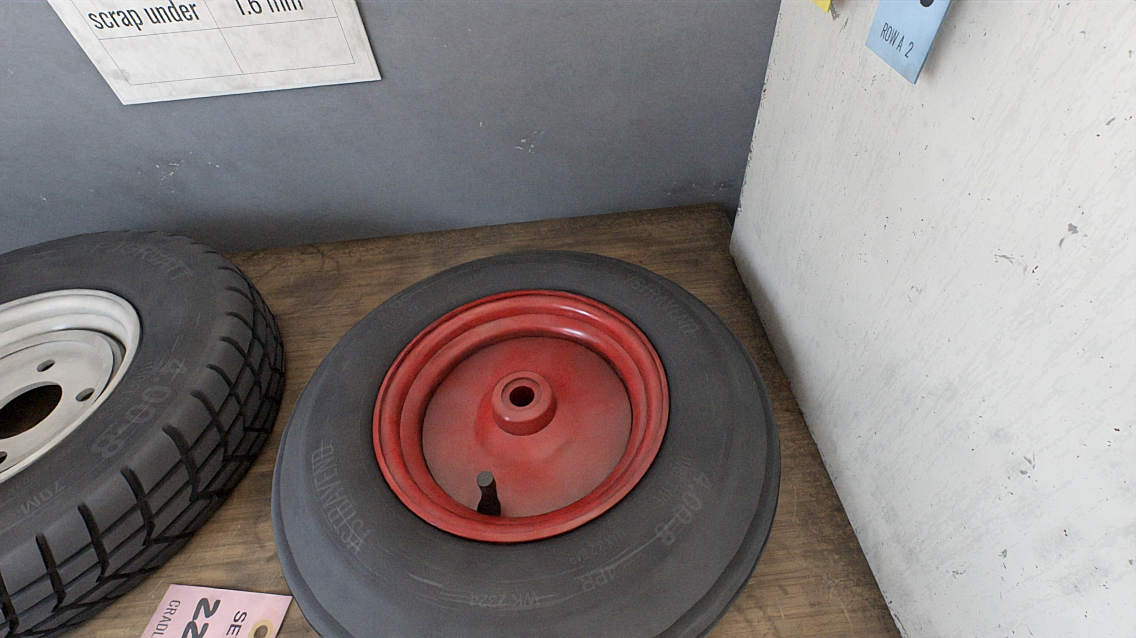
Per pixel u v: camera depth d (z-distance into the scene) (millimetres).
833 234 384
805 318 444
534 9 505
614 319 455
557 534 332
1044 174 215
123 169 587
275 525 369
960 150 257
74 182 593
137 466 367
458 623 298
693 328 428
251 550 420
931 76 271
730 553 332
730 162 654
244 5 476
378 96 553
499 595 302
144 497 374
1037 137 216
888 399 339
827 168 383
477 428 423
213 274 497
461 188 646
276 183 617
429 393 446
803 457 447
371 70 528
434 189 643
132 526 368
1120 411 195
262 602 392
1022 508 244
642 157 637
